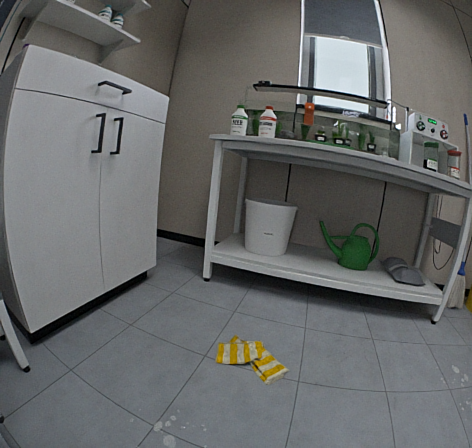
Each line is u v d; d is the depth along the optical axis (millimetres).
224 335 782
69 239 593
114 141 689
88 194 638
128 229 863
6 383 306
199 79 1468
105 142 652
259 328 844
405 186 1198
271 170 1462
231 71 1387
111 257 792
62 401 359
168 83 1518
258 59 1311
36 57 300
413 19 806
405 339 753
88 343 599
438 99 958
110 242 776
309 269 1043
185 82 1505
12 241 398
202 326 818
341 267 1107
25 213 429
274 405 495
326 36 1166
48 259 522
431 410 368
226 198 1595
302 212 1455
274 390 549
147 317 813
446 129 832
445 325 810
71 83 447
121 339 663
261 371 603
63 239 570
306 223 1460
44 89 373
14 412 243
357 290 950
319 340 784
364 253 1058
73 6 432
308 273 1018
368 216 1321
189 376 572
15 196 389
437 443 242
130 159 791
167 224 1789
